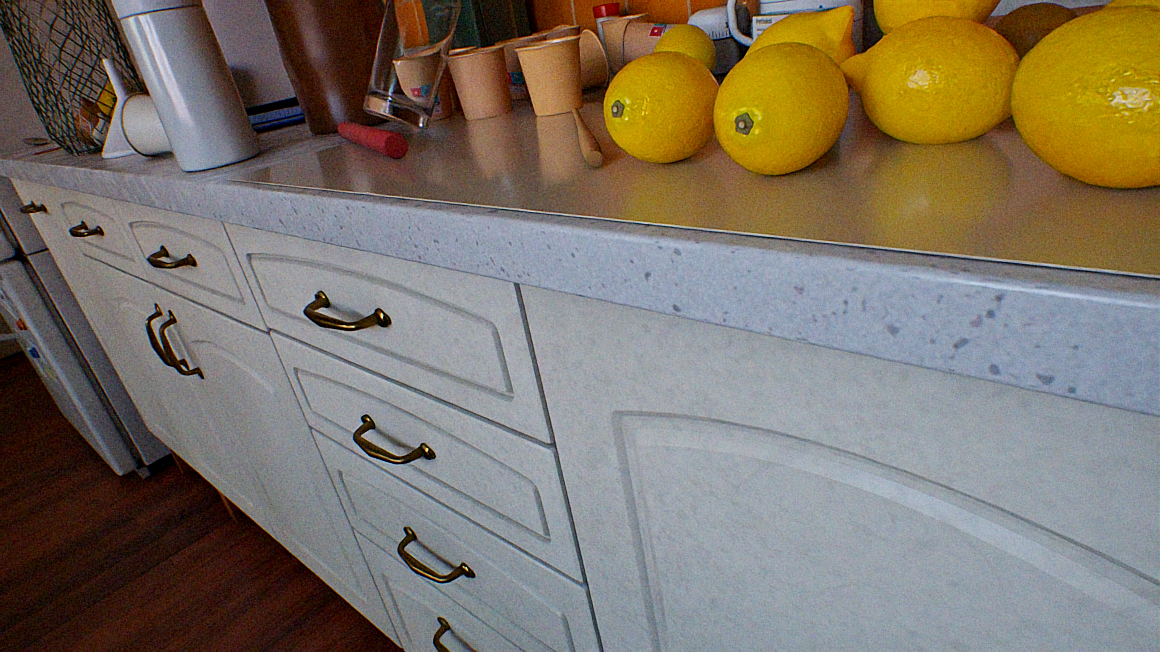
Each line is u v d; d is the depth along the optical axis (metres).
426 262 0.425
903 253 0.236
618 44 0.829
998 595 0.281
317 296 0.607
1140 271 0.195
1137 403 0.197
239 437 1.092
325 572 1.100
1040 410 0.236
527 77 0.622
